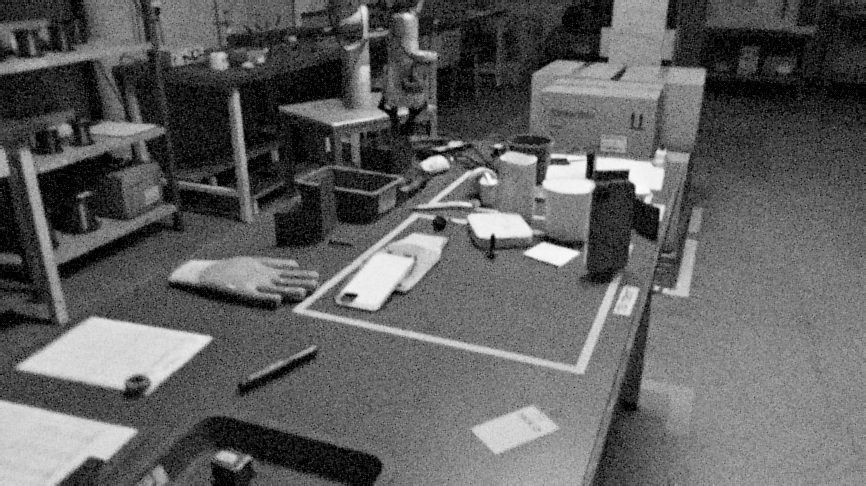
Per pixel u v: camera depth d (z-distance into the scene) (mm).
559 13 7512
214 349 974
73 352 967
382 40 4435
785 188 4006
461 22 5666
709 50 7069
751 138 5080
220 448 775
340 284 1164
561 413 836
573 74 3212
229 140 4363
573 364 936
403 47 1630
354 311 1076
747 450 1904
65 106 3239
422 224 1420
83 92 3319
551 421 821
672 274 2797
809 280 2885
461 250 1295
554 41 7136
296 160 4583
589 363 938
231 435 778
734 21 6152
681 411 2066
